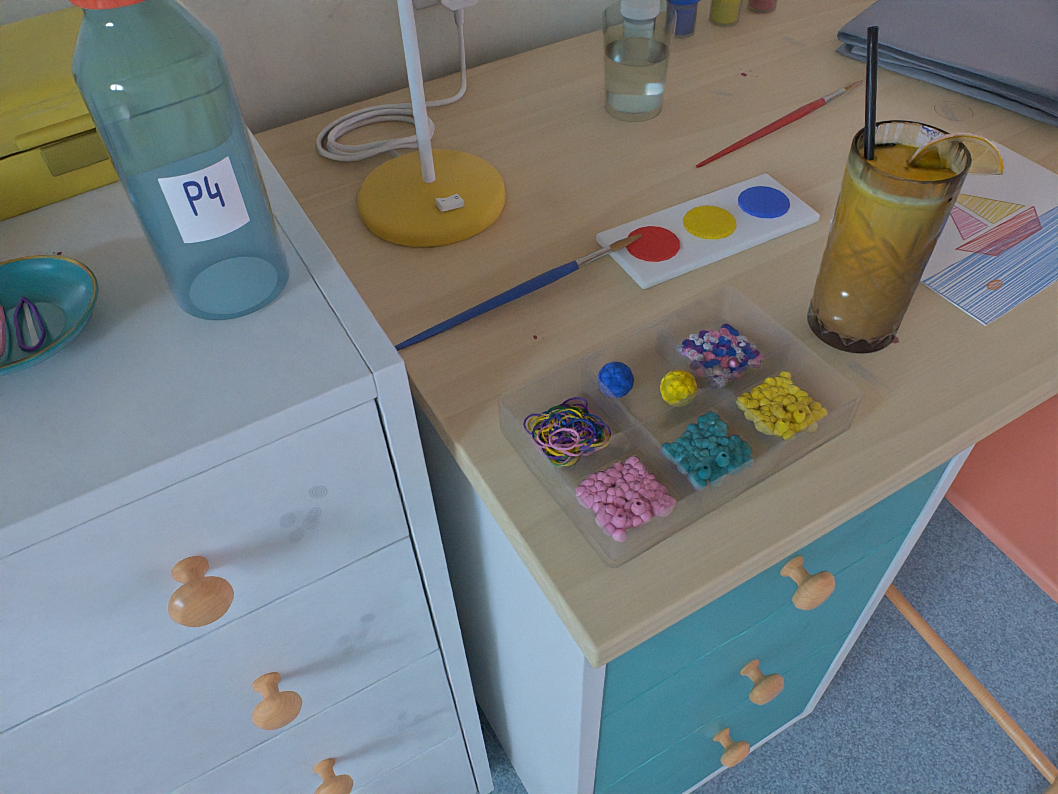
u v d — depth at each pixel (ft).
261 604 1.678
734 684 2.435
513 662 2.356
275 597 1.687
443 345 1.908
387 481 1.625
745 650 2.243
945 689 3.631
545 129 2.513
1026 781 3.359
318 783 2.393
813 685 3.090
